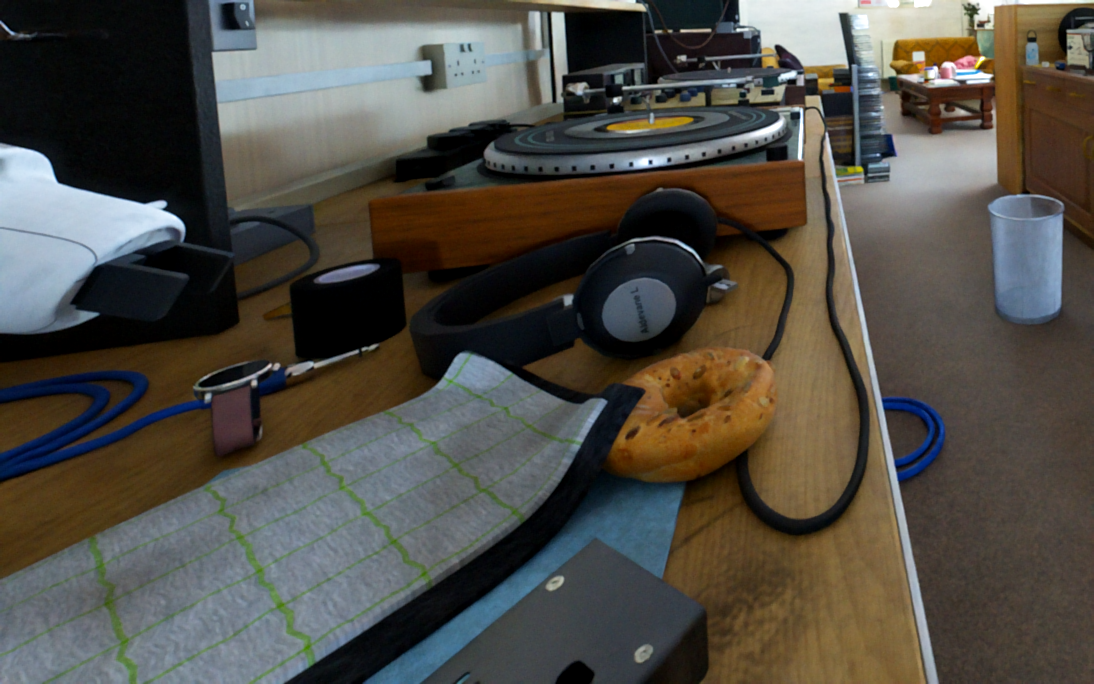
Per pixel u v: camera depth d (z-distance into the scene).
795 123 0.840
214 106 0.446
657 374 0.323
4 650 0.206
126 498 0.287
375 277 0.423
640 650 0.185
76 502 0.285
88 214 0.252
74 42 0.412
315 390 0.370
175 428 0.337
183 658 0.202
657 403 0.308
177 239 0.288
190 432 0.334
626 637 0.189
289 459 0.296
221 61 0.718
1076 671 0.947
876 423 0.329
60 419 0.348
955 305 2.169
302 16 0.837
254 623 0.214
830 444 0.313
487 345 0.366
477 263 0.520
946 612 1.046
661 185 0.560
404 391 0.367
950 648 0.986
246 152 0.745
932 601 1.067
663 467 0.276
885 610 0.224
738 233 0.584
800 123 0.842
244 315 0.472
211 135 0.443
